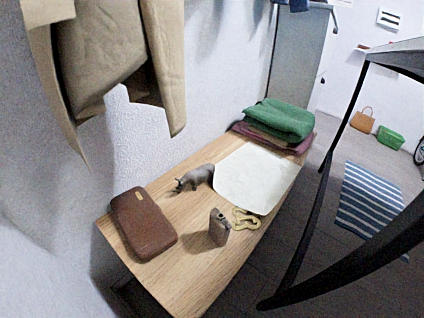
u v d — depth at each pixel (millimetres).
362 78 694
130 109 344
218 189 463
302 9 506
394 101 1389
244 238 355
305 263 681
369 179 1100
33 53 128
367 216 841
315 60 621
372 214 848
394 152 1441
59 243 318
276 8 582
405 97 1266
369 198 952
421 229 96
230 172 515
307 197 994
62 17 81
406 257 577
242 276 659
